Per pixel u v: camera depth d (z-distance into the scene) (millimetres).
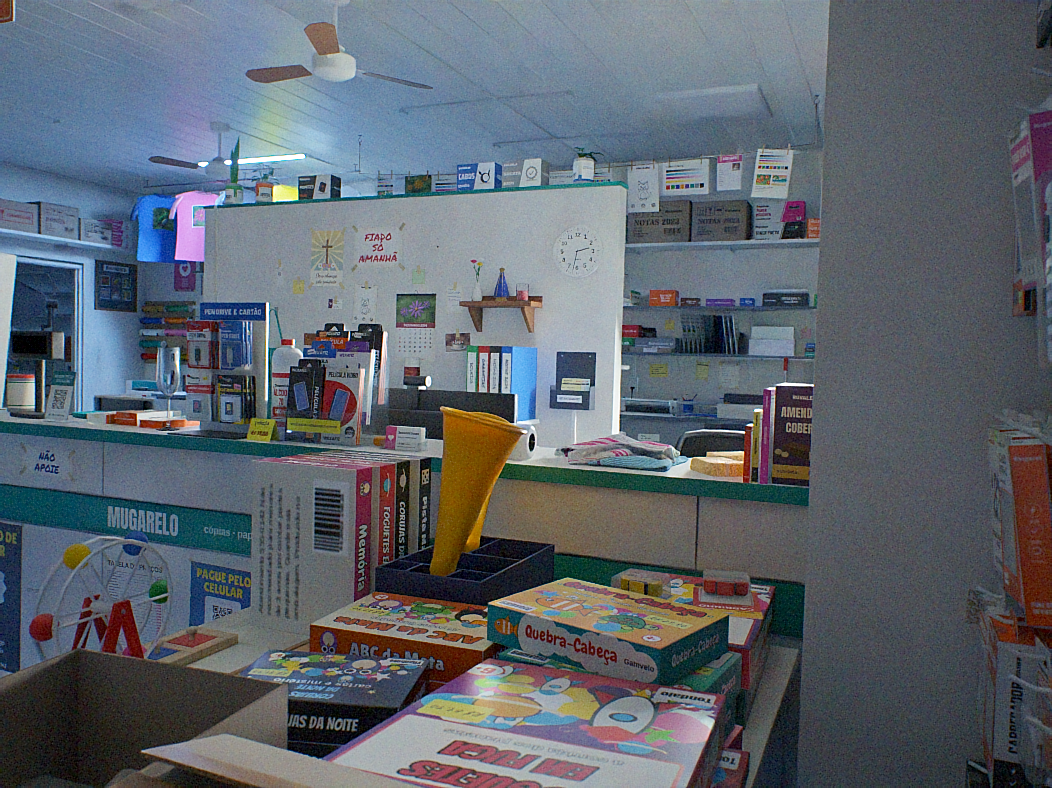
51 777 835
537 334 4090
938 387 1027
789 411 1525
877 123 1047
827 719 1088
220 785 572
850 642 1075
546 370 4076
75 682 858
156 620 2154
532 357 4032
